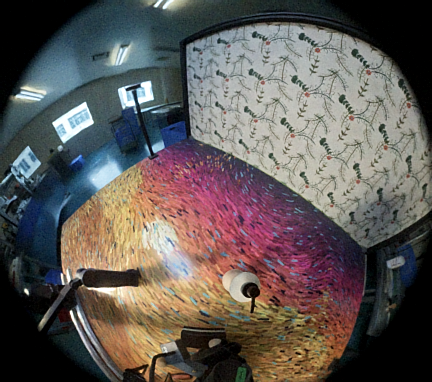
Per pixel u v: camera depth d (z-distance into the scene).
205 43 0.226
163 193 0.452
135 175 0.530
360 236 0.200
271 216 0.387
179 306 0.185
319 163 0.305
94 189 1.354
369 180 0.134
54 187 0.725
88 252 0.224
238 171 0.554
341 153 0.209
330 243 0.271
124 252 0.270
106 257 0.239
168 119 1.949
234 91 0.374
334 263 0.208
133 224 0.347
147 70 2.388
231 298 0.208
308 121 0.253
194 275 0.255
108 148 2.557
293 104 0.255
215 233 0.348
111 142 2.927
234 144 0.591
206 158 0.623
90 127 2.148
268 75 0.234
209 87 0.429
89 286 0.066
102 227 0.313
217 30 0.145
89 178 1.568
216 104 0.485
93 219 0.328
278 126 0.358
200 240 0.331
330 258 0.229
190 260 0.286
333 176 0.274
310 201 0.420
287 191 0.472
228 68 0.297
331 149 0.237
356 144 0.142
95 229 0.299
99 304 0.108
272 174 0.526
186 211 0.400
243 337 0.113
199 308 0.186
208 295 0.215
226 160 0.614
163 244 0.313
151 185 0.482
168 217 0.380
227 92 0.397
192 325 0.146
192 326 0.143
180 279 0.244
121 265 0.237
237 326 0.143
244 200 0.437
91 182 1.479
